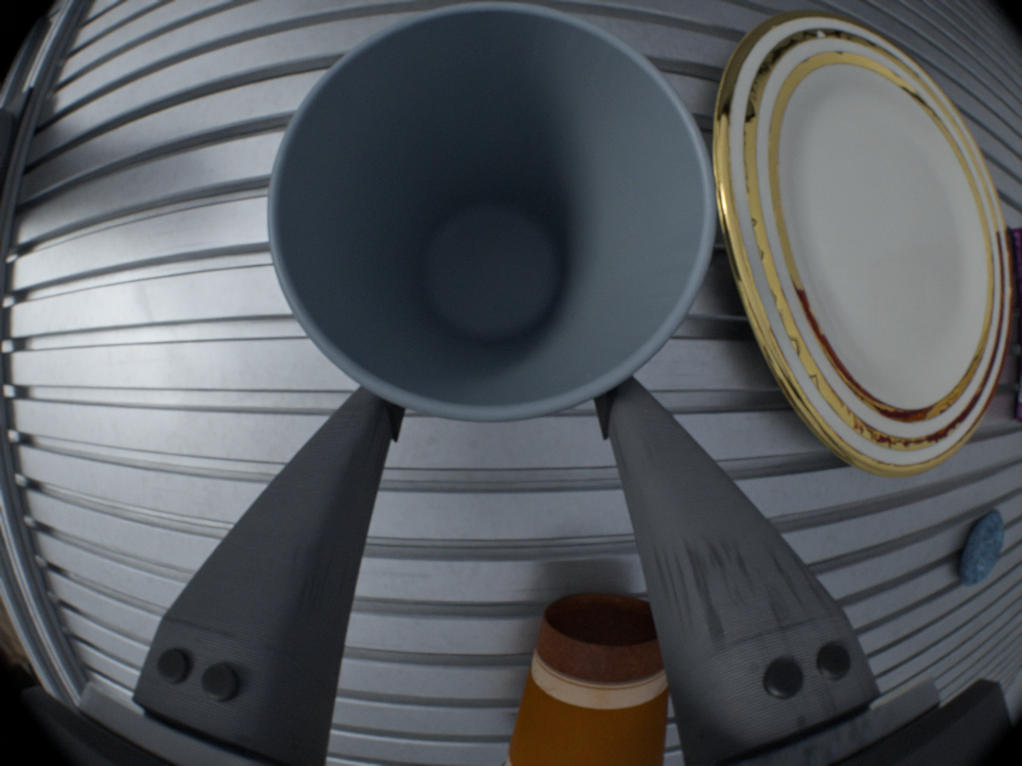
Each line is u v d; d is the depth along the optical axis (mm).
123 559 181
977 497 214
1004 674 265
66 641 171
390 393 71
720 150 158
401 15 167
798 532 199
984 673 251
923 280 188
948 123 169
